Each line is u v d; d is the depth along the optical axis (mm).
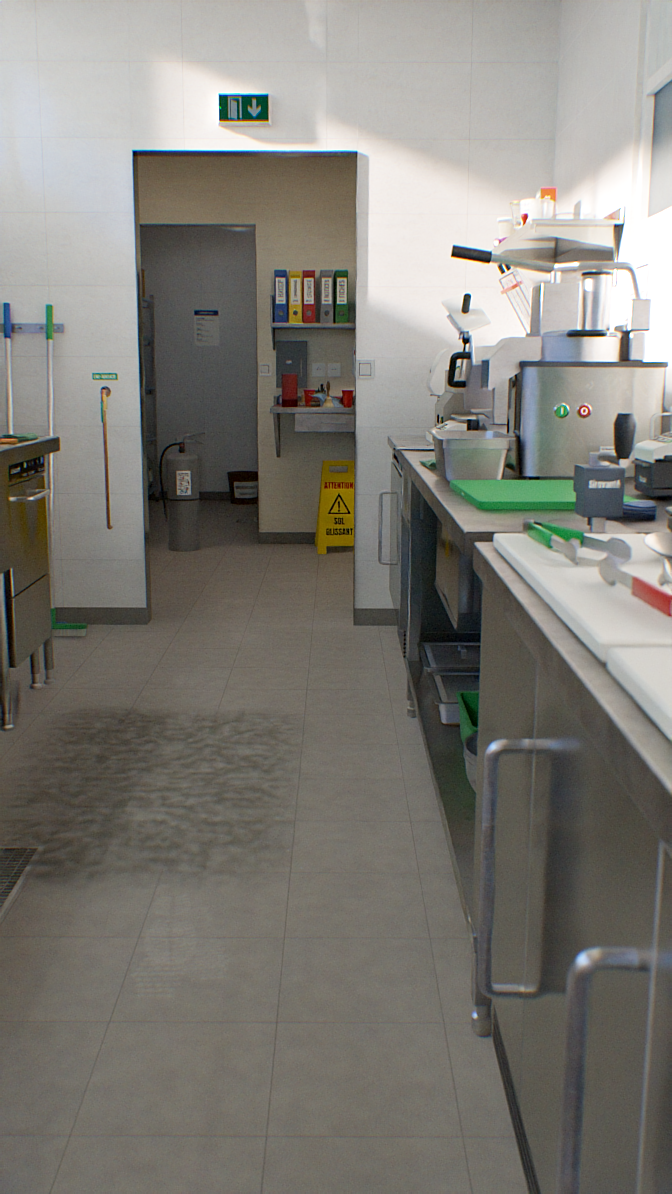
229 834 2772
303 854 2659
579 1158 820
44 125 4619
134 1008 2016
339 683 4111
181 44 4555
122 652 4549
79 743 3441
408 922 2333
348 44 4554
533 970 1197
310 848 2692
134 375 4825
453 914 2368
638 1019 785
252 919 2344
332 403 6819
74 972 2135
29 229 4703
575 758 993
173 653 4536
